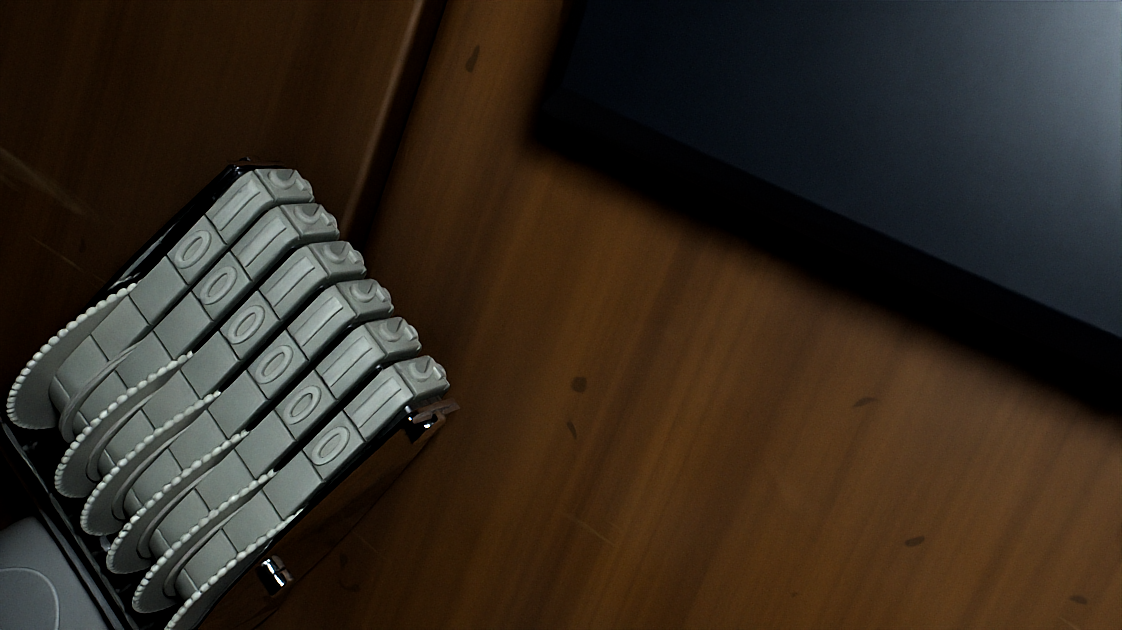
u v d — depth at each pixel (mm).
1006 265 135
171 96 226
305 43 214
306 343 189
